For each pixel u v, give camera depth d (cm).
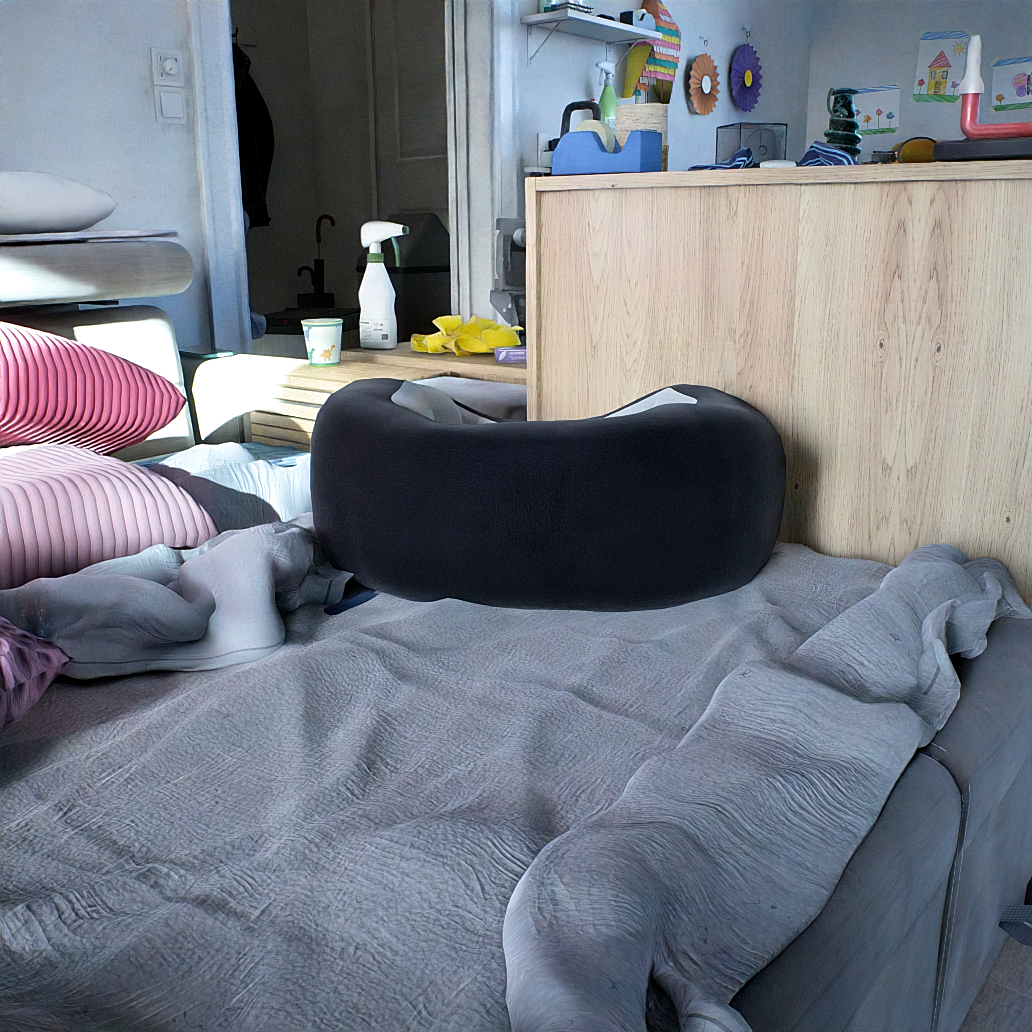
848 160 128.8
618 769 71.7
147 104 235.6
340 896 57.8
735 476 98.4
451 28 329.9
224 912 56.7
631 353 139.4
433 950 54.0
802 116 492.2
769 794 64.8
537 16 323.4
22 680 70.1
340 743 75.4
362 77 501.7
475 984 51.1
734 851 60.7
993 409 111.6
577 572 97.5
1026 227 105.7
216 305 256.6
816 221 119.6
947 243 111.0
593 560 97.1
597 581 97.9
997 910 94.9
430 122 483.8
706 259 129.5
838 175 115.6
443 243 448.9
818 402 124.2
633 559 97.2
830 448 124.4
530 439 96.6
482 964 52.5
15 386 115.5
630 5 372.3
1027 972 112.6
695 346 133.1
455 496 96.6
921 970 74.2
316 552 111.4
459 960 53.3
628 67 375.1
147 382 132.0
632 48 374.1
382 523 99.7
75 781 70.0
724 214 126.6
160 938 54.4
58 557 98.9
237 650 88.9
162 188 242.1
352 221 529.5
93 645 86.4
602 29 339.6
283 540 98.2
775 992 54.2
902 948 68.4
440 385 167.2
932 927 74.5
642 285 136.1
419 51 479.0
